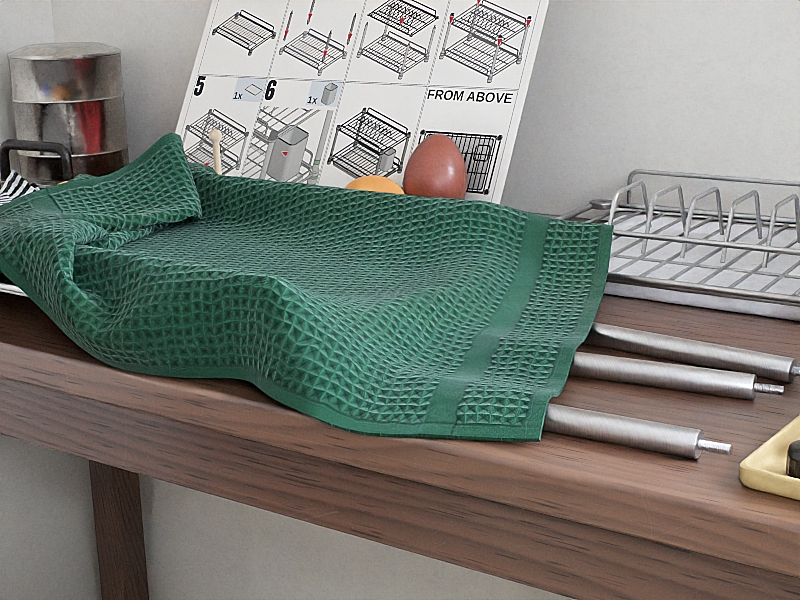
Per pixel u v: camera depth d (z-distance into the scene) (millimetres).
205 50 1388
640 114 1230
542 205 1315
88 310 830
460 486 705
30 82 1466
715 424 727
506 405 721
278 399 751
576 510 666
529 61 1170
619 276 971
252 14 1365
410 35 1248
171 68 1560
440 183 1125
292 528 1636
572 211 1203
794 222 1151
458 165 1136
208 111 1363
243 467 856
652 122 1225
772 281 961
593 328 867
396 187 1131
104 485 1705
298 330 760
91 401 929
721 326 911
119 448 924
